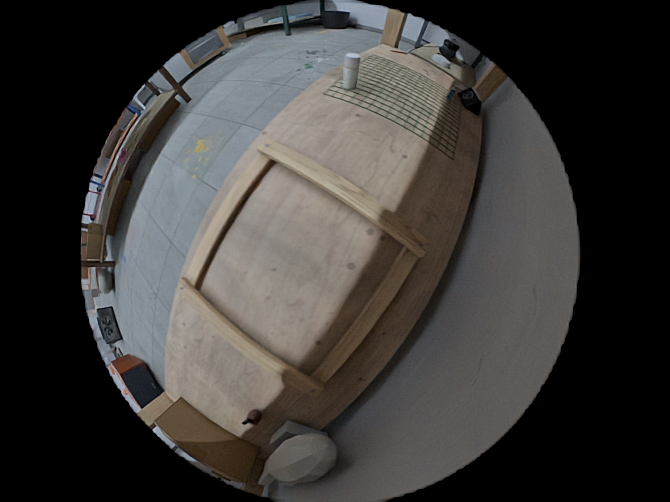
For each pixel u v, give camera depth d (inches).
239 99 23.64
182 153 23.43
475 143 13.62
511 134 8.78
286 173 13.48
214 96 23.74
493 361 5.62
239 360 13.17
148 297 22.86
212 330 13.22
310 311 13.28
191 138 23.49
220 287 13.30
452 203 13.45
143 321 22.73
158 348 22.63
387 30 9.73
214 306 13.27
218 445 8.98
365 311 12.57
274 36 24.56
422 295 13.30
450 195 13.46
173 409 9.46
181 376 13.06
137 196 23.31
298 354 13.20
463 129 13.65
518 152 7.95
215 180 23.26
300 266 13.34
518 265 7.00
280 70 23.82
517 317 5.52
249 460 9.14
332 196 13.44
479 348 7.34
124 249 23.06
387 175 13.48
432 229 13.40
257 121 23.47
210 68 24.24
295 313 13.27
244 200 13.44
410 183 13.47
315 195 13.44
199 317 13.24
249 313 13.27
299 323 13.26
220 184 23.25
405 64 13.90
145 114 16.04
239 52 24.34
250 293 13.30
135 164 23.55
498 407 2.87
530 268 5.74
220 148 23.39
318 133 13.56
